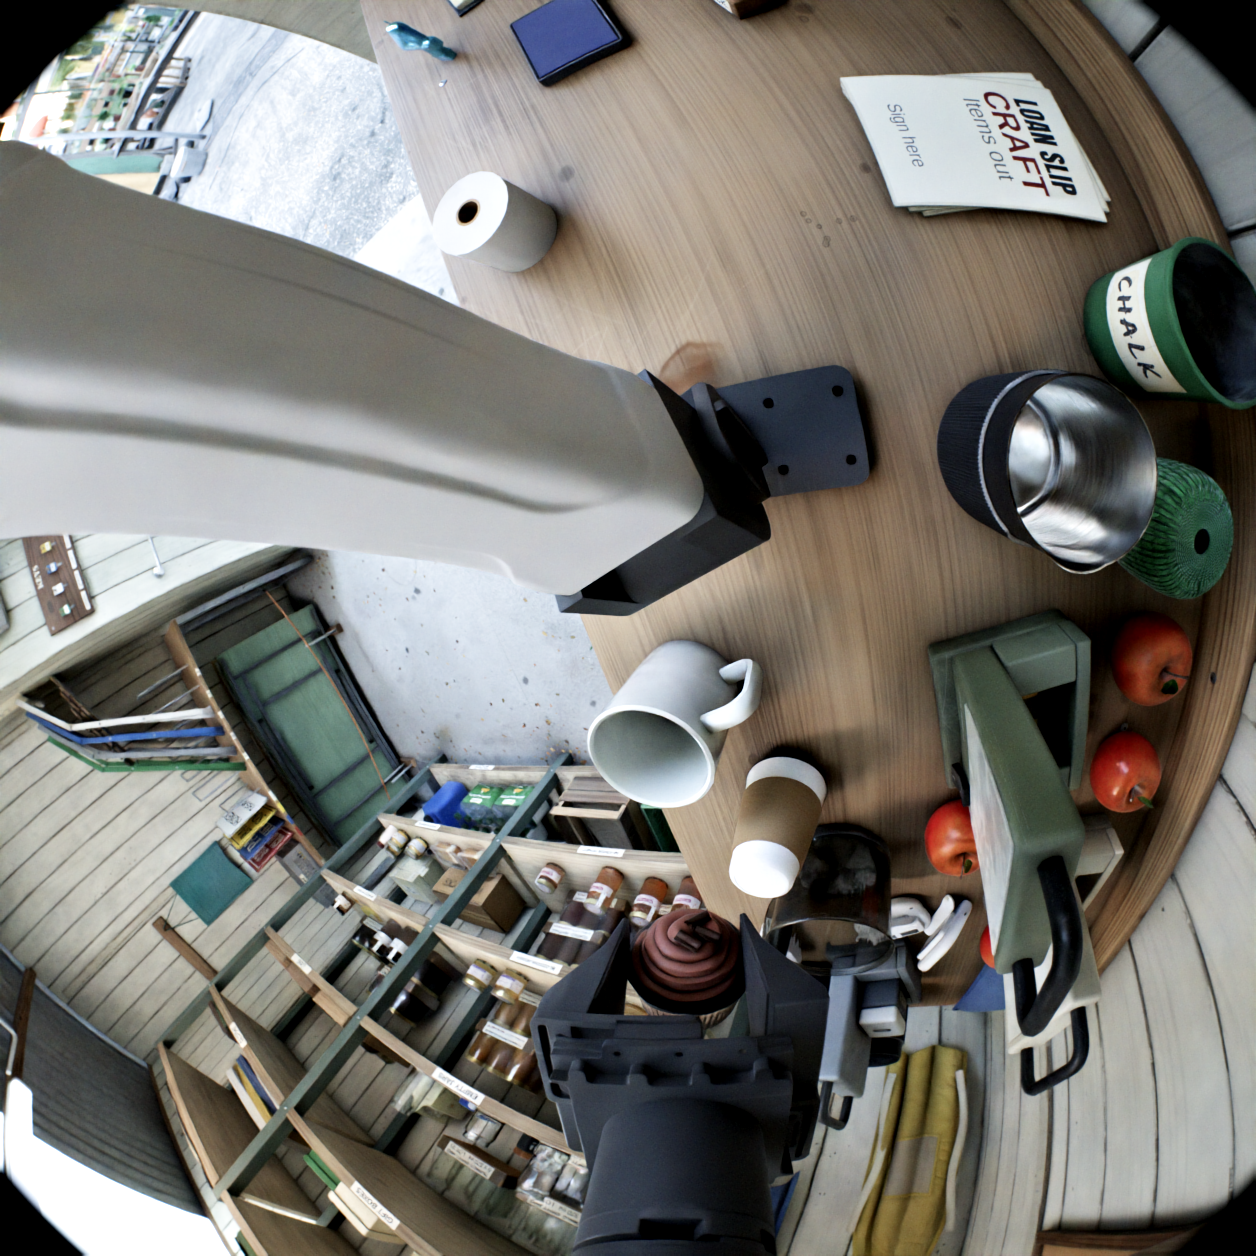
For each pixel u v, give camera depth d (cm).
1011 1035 18.9
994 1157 28.0
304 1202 36.9
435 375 6.8
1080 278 12.0
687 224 19.8
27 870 58.8
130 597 96.7
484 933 148.4
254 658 174.9
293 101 71.2
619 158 18.4
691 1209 5.4
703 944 17.8
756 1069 9.9
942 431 18.8
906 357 19.4
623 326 24.4
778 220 18.0
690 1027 11.7
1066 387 12.3
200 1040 93.0
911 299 17.7
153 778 133.3
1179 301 7.7
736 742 35.6
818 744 32.9
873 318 19.1
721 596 30.6
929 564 24.2
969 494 17.0
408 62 14.7
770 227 18.4
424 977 114.1
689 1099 9.8
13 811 60.8
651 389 13.0
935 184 12.7
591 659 153.4
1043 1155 15.8
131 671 131.7
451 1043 99.4
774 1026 12.0
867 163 14.1
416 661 192.0
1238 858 9.8
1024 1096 30.3
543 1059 12.1
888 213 15.4
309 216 106.4
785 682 31.6
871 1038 36.4
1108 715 22.0
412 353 6.5
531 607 152.9
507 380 8.5
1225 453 9.9
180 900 127.2
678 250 20.9
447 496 8.1
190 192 109.2
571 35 12.0
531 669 166.1
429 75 15.7
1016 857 12.2
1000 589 22.8
